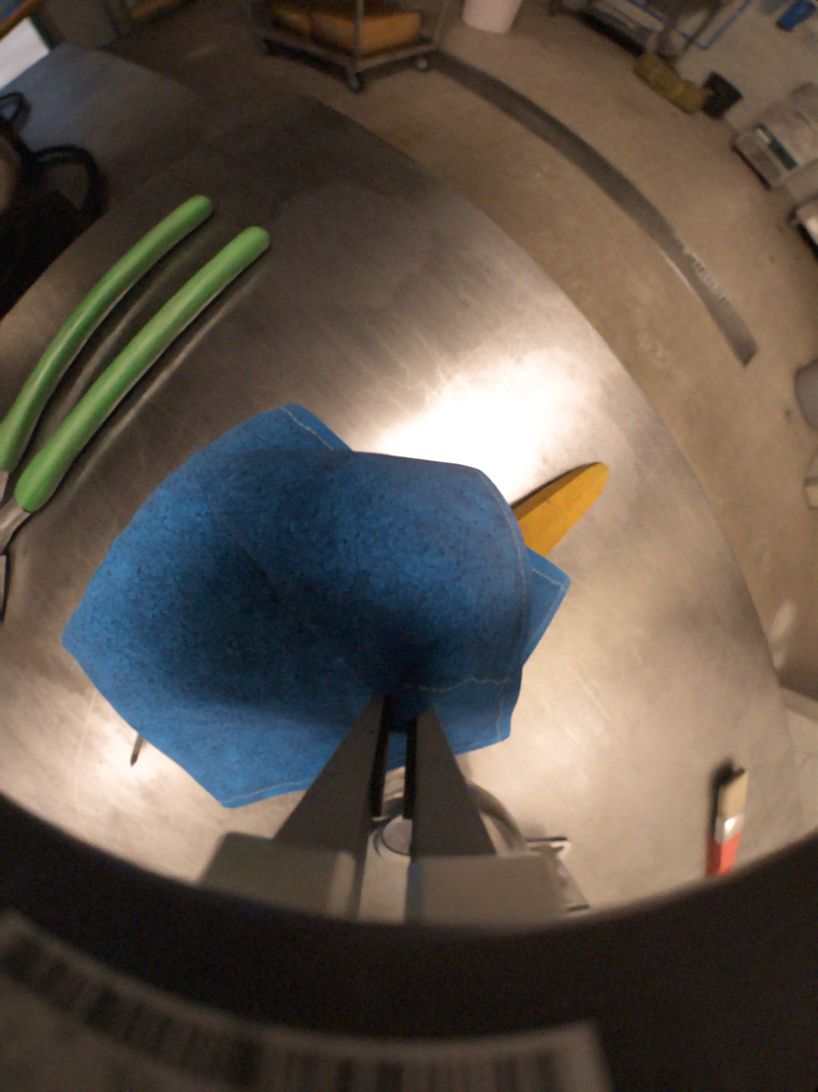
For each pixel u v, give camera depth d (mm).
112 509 146
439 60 871
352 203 146
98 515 145
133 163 206
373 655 94
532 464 162
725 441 1102
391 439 156
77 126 185
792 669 1242
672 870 199
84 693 149
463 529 102
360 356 152
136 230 135
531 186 970
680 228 1029
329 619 98
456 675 83
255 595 119
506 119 933
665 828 191
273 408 150
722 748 191
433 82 890
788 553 1179
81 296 135
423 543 94
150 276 139
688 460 1089
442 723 146
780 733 200
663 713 180
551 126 948
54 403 138
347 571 97
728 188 1039
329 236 146
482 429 159
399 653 84
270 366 149
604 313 1026
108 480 145
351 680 123
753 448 1119
